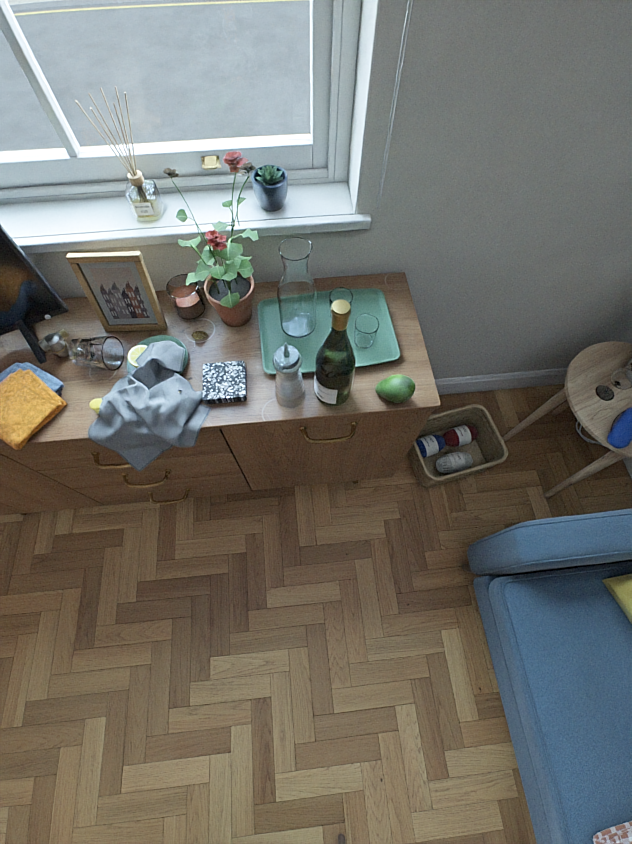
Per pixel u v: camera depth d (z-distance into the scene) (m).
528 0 0.634
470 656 1.406
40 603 1.475
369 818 1.218
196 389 0.955
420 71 0.709
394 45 0.671
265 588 1.502
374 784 1.253
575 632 1.051
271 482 1.372
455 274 1.181
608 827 0.884
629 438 1.169
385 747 1.294
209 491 1.395
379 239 1.038
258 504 1.640
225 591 1.497
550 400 1.428
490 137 0.826
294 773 1.264
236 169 0.759
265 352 0.989
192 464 1.138
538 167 0.897
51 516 1.614
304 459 1.195
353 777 1.260
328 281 1.104
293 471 1.287
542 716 0.986
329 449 1.140
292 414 0.927
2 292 0.874
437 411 1.827
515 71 0.723
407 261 1.117
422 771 1.267
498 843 1.193
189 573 1.524
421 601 1.484
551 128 0.821
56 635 1.430
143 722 1.320
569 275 1.232
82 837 1.195
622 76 0.746
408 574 1.525
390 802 1.234
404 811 1.225
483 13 0.644
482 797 1.240
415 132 0.803
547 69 0.725
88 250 0.976
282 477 1.333
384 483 1.680
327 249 1.051
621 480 1.687
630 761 0.943
